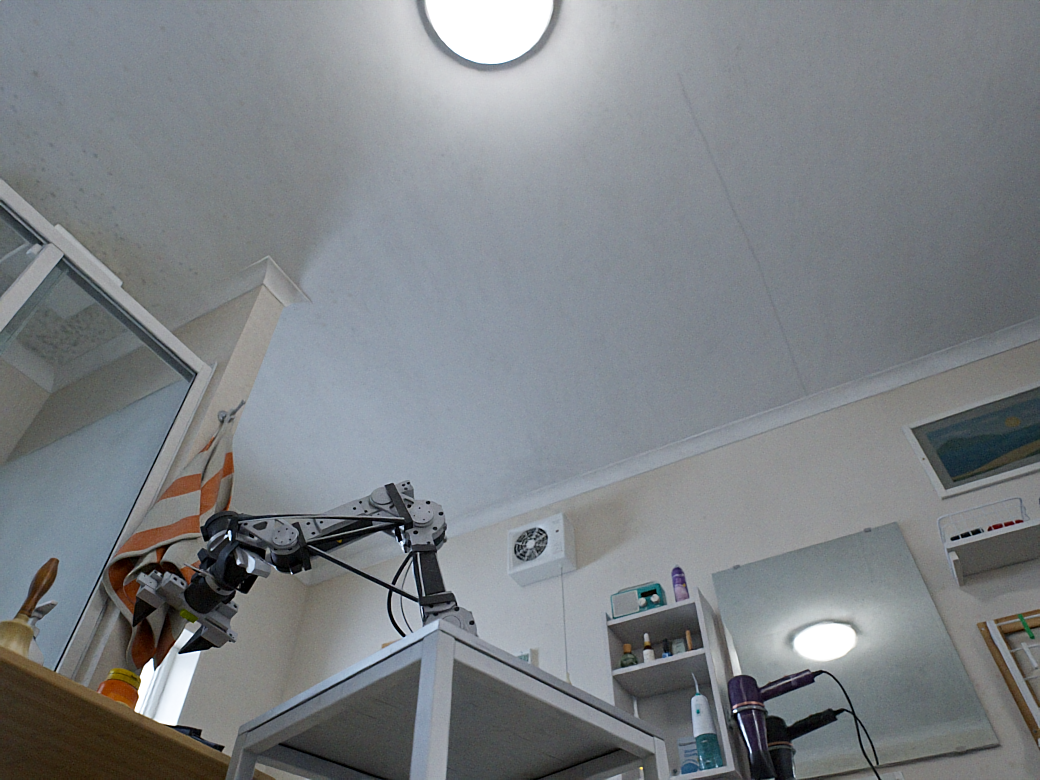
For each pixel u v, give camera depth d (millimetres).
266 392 2772
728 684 2100
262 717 1057
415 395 2790
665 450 2999
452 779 1202
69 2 1854
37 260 1707
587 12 1884
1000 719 1909
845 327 2589
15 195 1715
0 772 1108
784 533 2545
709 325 2577
